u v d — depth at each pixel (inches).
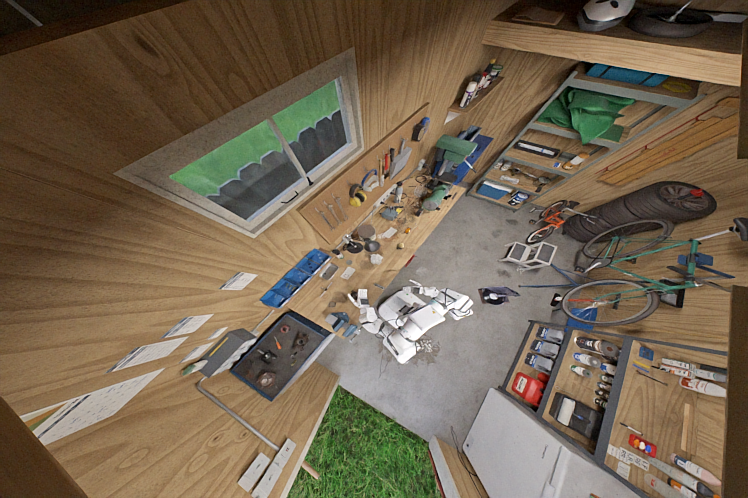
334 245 56.86
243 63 14.91
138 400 31.15
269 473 31.86
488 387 74.24
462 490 50.09
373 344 81.50
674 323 55.86
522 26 41.96
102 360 21.60
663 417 42.72
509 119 78.41
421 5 25.03
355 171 37.49
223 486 28.56
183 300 25.24
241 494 28.67
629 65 40.26
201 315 29.92
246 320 43.11
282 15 14.91
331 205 36.52
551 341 72.12
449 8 29.72
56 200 12.08
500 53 62.49
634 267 76.35
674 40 36.99
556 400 55.45
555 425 54.01
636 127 63.78
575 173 74.83
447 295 33.83
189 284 24.35
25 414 18.72
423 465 63.76
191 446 31.37
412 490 62.74
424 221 67.43
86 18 10.28
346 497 60.37
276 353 52.27
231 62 14.34
